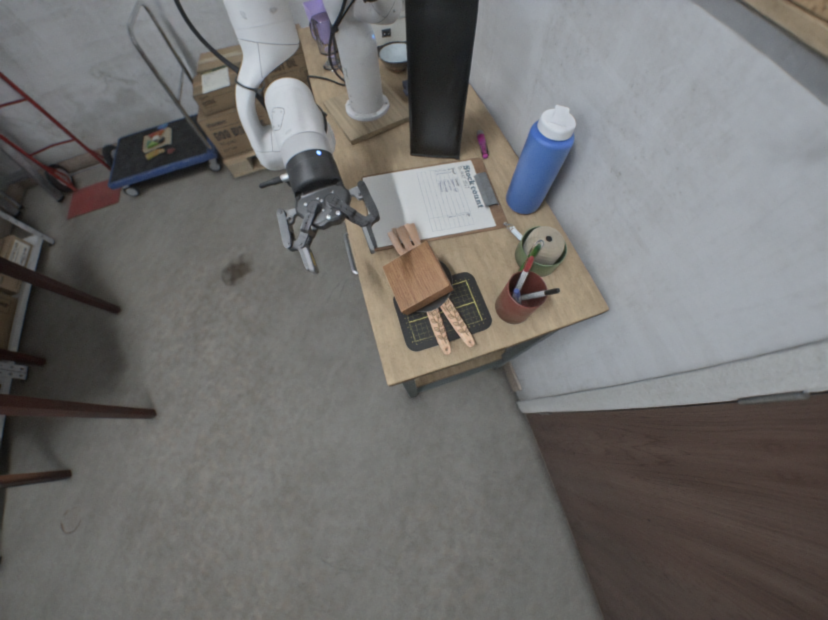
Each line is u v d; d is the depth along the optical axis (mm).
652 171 425
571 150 581
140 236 1727
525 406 1223
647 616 697
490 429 1276
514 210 675
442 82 572
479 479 1199
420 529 1131
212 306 1532
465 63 544
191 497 1177
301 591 1045
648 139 414
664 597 615
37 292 1588
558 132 483
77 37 1395
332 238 1684
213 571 1068
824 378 264
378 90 748
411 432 1279
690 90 335
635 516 678
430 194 702
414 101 624
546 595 1022
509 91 722
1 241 1463
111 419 1304
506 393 1335
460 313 584
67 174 1868
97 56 1501
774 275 302
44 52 1389
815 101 228
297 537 1122
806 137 242
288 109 401
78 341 1462
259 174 1896
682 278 425
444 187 709
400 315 585
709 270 380
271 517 1151
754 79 268
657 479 577
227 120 1573
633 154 448
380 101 779
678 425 497
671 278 444
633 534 700
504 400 1323
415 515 1151
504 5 625
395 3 547
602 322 639
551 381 960
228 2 336
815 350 267
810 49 220
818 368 267
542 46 561
